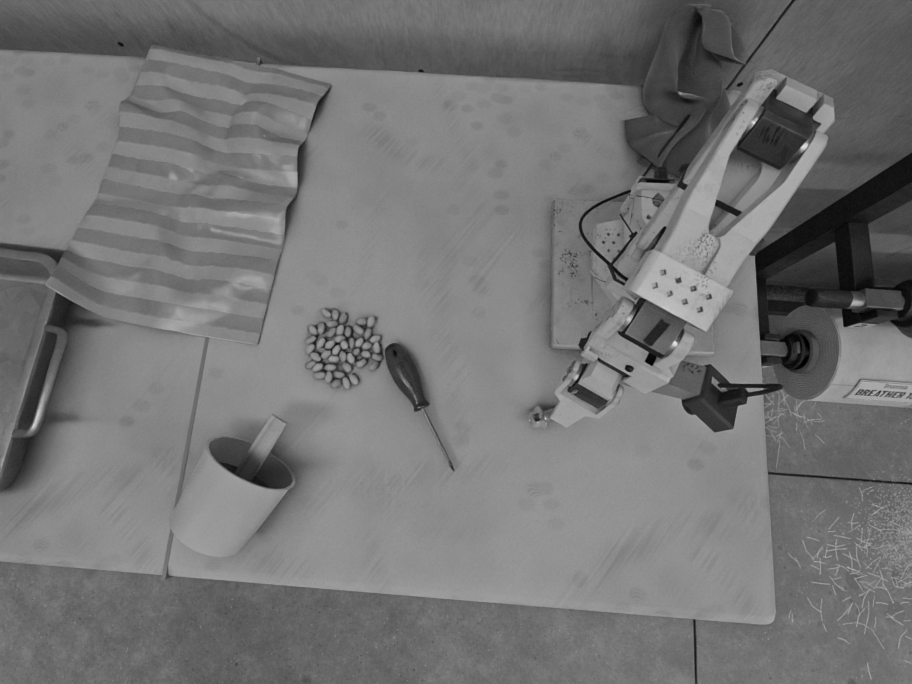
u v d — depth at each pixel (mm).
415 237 544
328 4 555
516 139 569
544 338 519
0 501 488
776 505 1185
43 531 482
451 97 582
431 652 1124
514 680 1110
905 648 1117
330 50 621
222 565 474
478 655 1121
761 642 1122
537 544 476
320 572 472
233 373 514
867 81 605
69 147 572
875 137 704
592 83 586
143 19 594
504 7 542
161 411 506
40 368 496
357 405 506
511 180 558
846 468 1202
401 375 486
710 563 471
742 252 285
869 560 1157
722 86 544
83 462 496
